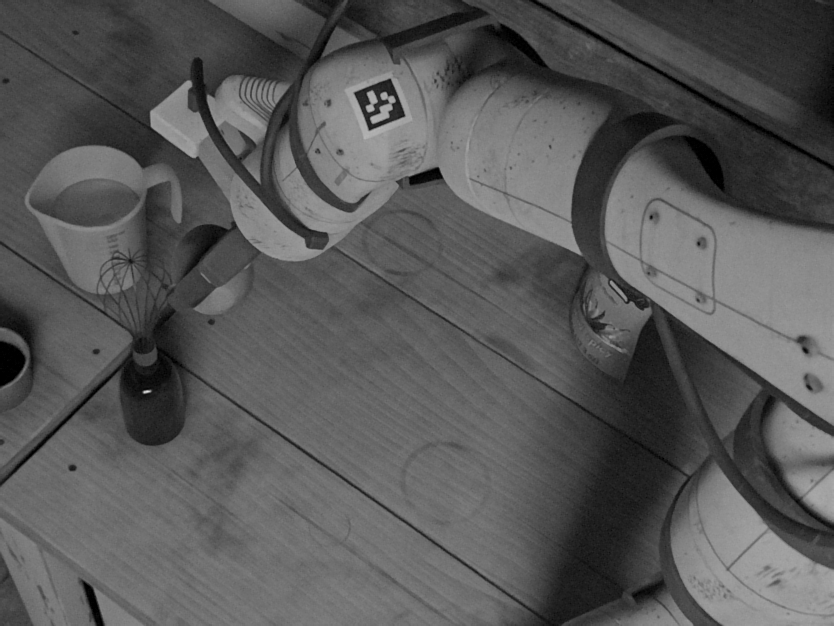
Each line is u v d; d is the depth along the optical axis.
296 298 1.234
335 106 0.593
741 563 0.536
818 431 0.509
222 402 1.166
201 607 1.063
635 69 1.156
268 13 1.379
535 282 1.275
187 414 1.156
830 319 0.388
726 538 0.539
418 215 1.304
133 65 1.369
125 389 1.071
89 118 1.324
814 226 0.393
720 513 0.542
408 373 1.203
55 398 1.151
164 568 1.078
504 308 1.254
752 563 0.533
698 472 0.573
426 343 1.223
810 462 0.511
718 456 0.499
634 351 1.244
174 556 1.084
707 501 0.551
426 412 1.183
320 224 0.714
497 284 1.269
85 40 1.380
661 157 0.464
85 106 1.332
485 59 0.605
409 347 1.218
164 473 1.123
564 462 1.171
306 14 1.340
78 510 1.097
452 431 1.175
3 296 1.201
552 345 1.237
